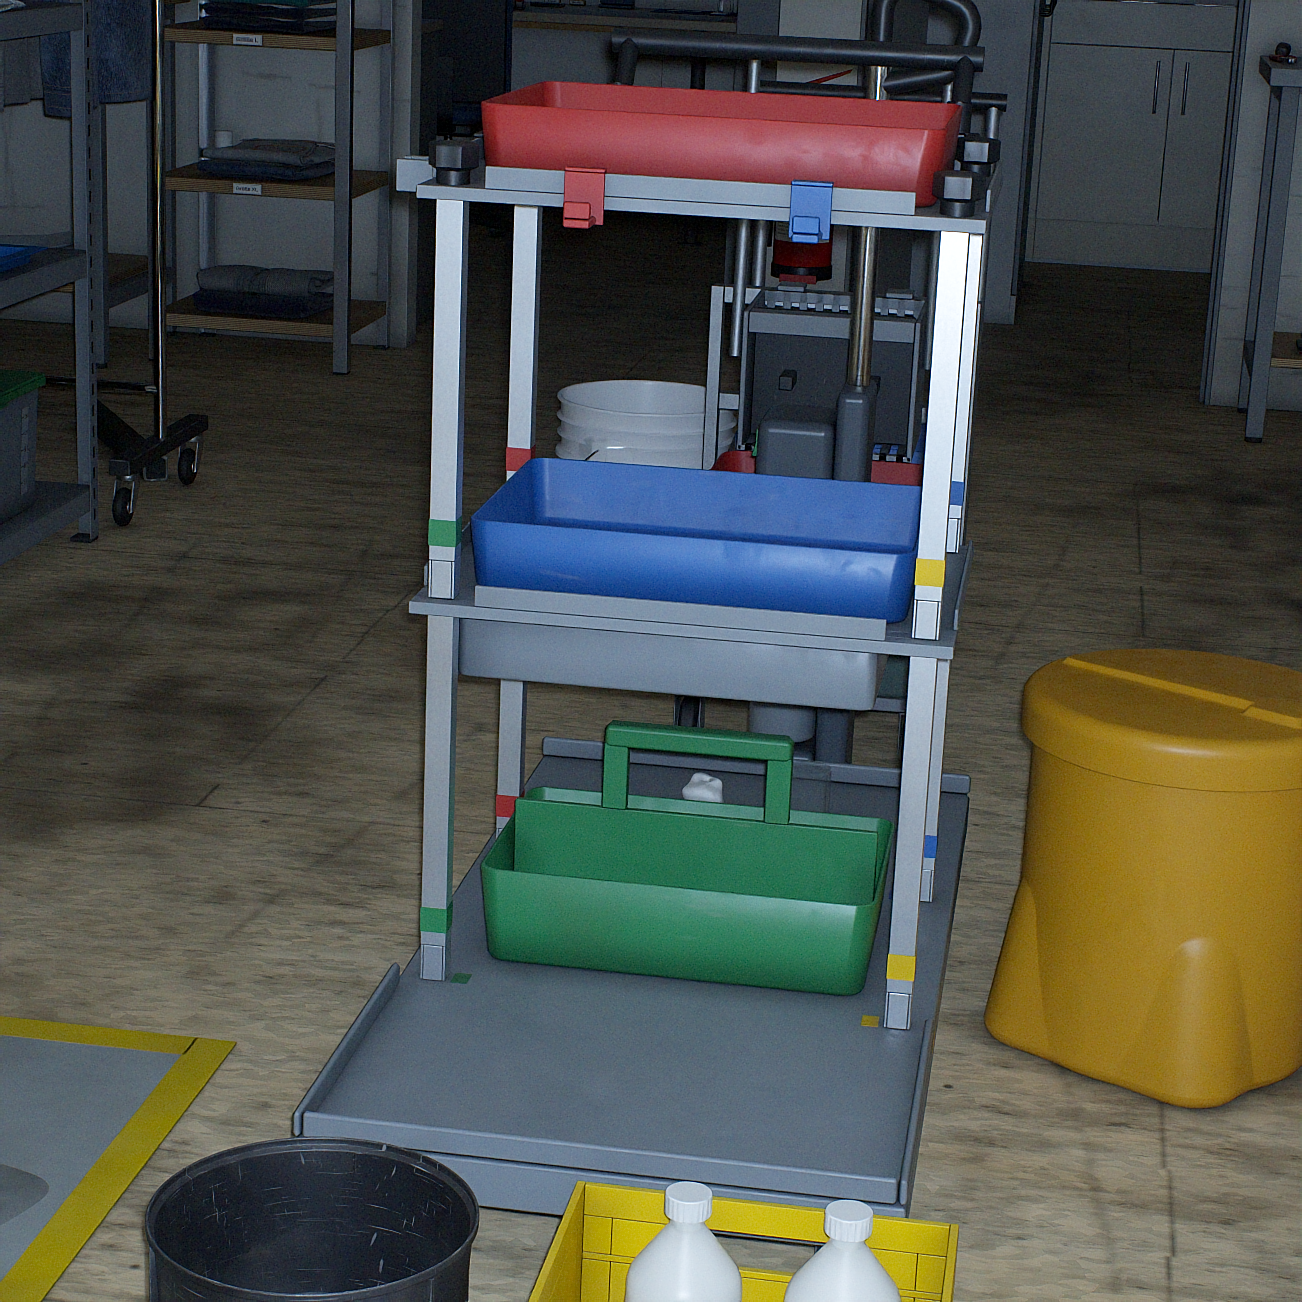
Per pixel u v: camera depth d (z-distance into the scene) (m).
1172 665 2.986
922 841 2.511
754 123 2.395
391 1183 2.071
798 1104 2.399
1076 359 7.286
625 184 2.378
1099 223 9.083
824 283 6.789
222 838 3.469
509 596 2.496
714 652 2.545
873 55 3.039
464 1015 2.552
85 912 3.209
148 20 5.160
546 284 8.173
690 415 4.406
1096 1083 2.873
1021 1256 2.504
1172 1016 2.804
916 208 2.398
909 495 2.762
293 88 6.872
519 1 9.143
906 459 3.842
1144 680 2.913
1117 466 5.956
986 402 6.624
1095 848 2.811
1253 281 6.544
